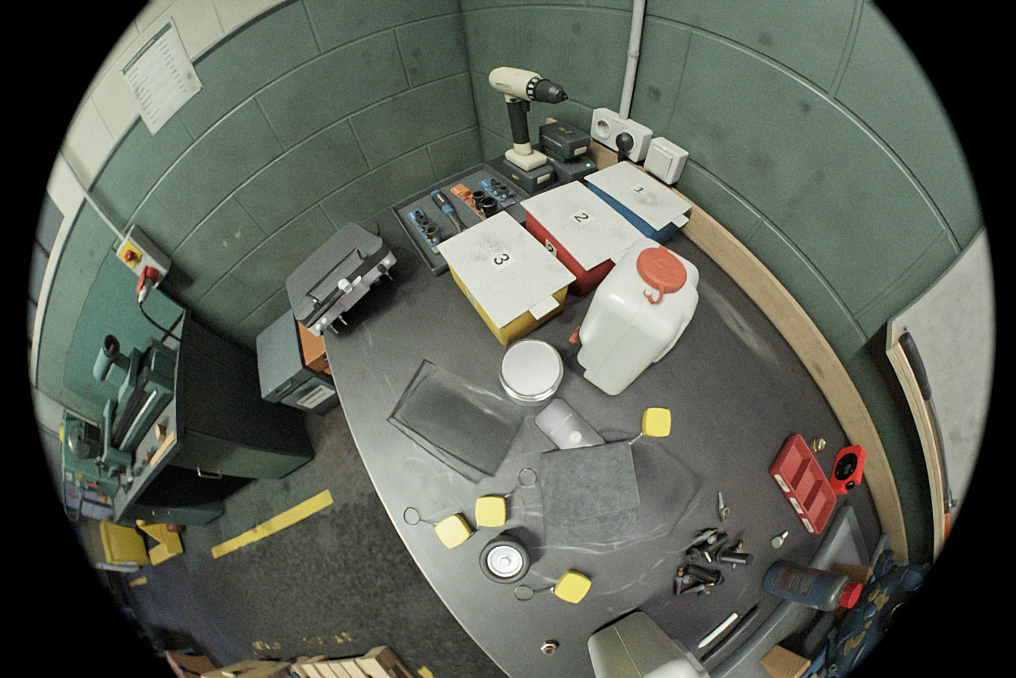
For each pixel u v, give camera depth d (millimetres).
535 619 234
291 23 318
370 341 437
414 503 318
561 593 239
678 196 441
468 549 287
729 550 231
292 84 483
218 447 599
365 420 375
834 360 278
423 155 995
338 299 372
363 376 408
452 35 637
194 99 270
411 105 795
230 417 707
